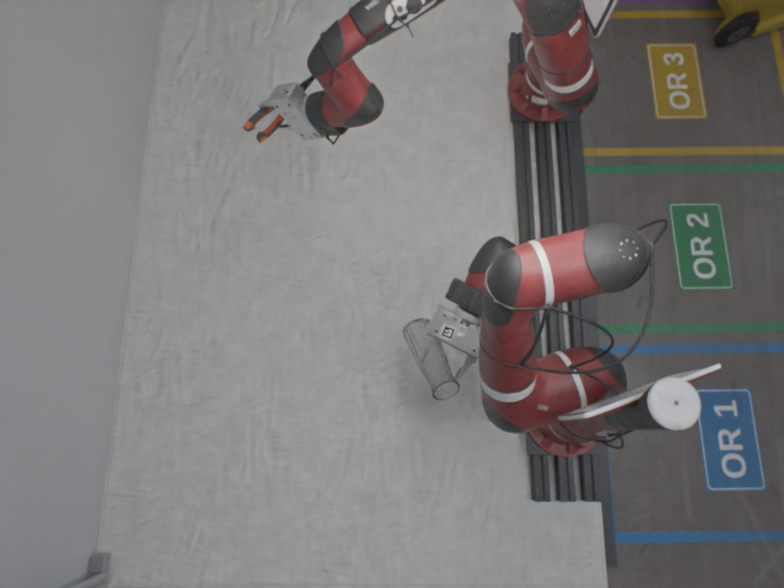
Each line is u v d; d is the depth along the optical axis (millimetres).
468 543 1448
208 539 1448
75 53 1337
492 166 1699
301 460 1495
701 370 951
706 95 2742
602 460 1500
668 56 2793
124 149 1580
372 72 1775
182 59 1784
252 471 1488
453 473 1488
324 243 1639
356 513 1464
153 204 1667
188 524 1457
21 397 1149
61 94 1281
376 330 1579
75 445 1344
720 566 2240
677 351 2443
